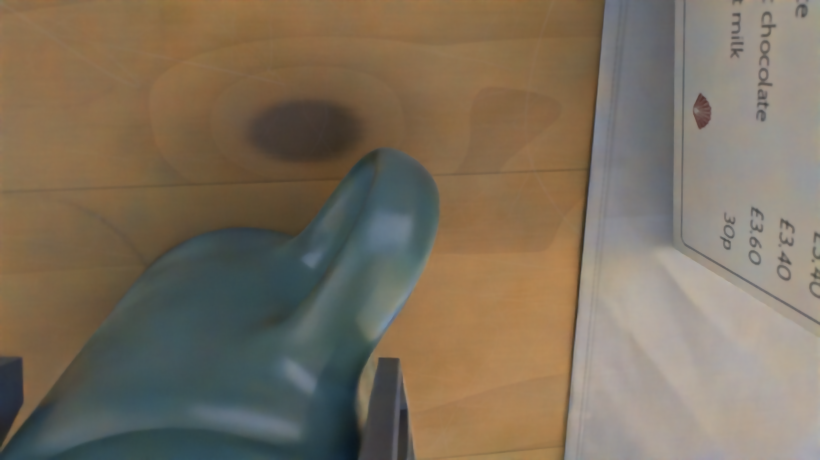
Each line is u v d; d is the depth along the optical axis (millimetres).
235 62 176
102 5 166
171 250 182
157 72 174
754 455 250
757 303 226
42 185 180
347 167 190
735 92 164
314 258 163
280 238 183
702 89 179
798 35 139
